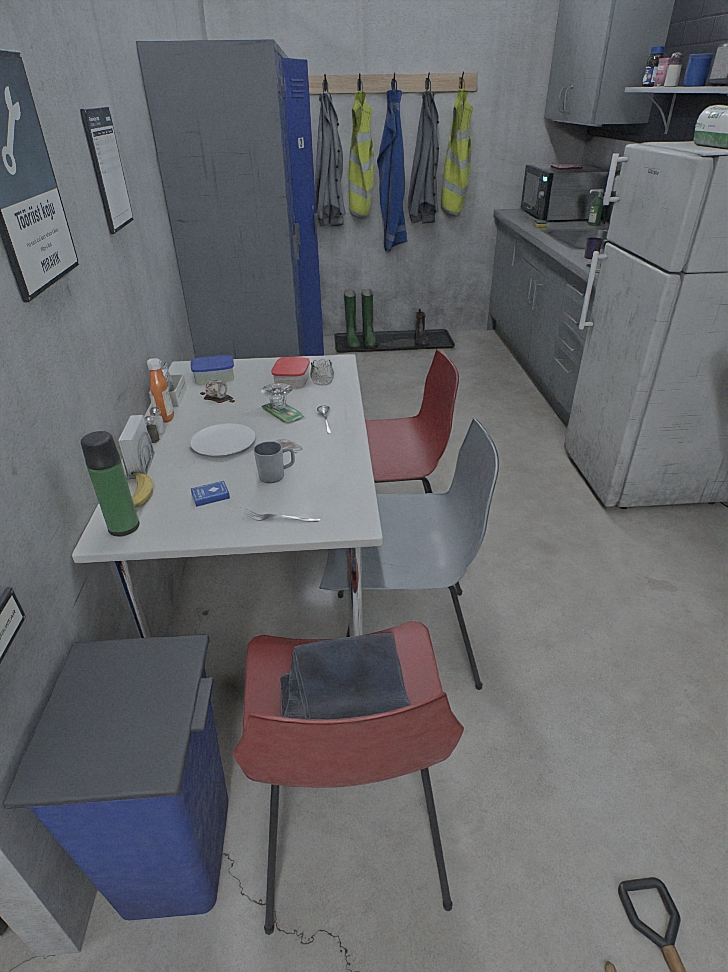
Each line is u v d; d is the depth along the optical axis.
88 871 1.215
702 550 2.465
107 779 1.045
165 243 2.377
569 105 3.498
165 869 1.235
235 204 2.432
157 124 2.256
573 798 1.616
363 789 1.645
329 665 1.389
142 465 1.649
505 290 4.184
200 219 2.454
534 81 3.817
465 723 1.811
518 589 2.290
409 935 1.361
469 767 1.694
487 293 4.580
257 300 2.660
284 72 2.701
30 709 1.183
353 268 4.402
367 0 3.526
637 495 2.630
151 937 1.365
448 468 3.023
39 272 1.287
